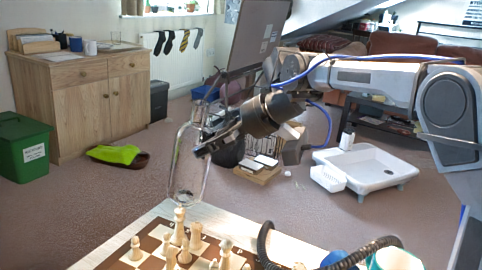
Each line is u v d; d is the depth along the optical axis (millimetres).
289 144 616
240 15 2800
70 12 2581
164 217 784
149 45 3277
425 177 2795
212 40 4363
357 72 425
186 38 3706
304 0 3773
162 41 3400
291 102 595
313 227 2049
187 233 722
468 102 282
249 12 2915
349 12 4337
